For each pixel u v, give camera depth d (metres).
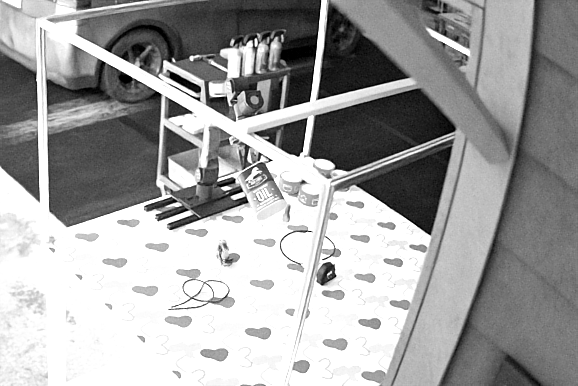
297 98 5.711
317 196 2.684
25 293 3.741
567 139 0.718
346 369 2.000
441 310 1.022
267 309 2.231
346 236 2.547
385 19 0.542
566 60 0.670
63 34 1.985
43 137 2.303
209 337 2.136
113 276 2.382
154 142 5.045
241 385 1.973
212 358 2.064
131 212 2.687
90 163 4.810
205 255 2.466
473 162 0.889
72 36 1.954
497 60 0.785
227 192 2.757
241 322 2.186
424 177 4.689
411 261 2.415
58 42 5.119
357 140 5.119
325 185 1.314
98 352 3.383
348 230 2.579
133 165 4.783
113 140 5.073
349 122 5.370
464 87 0.667
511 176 0.846
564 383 0.804
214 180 2.619
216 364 2.044
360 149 5.002
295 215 2.662
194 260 2.445
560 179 0.757
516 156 0.829
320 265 2.409
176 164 4.200
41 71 2.174
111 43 5.156
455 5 0.816
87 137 5.113
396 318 2.170
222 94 2.329
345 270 2.383
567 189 0.748
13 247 4.065
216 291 2.309
